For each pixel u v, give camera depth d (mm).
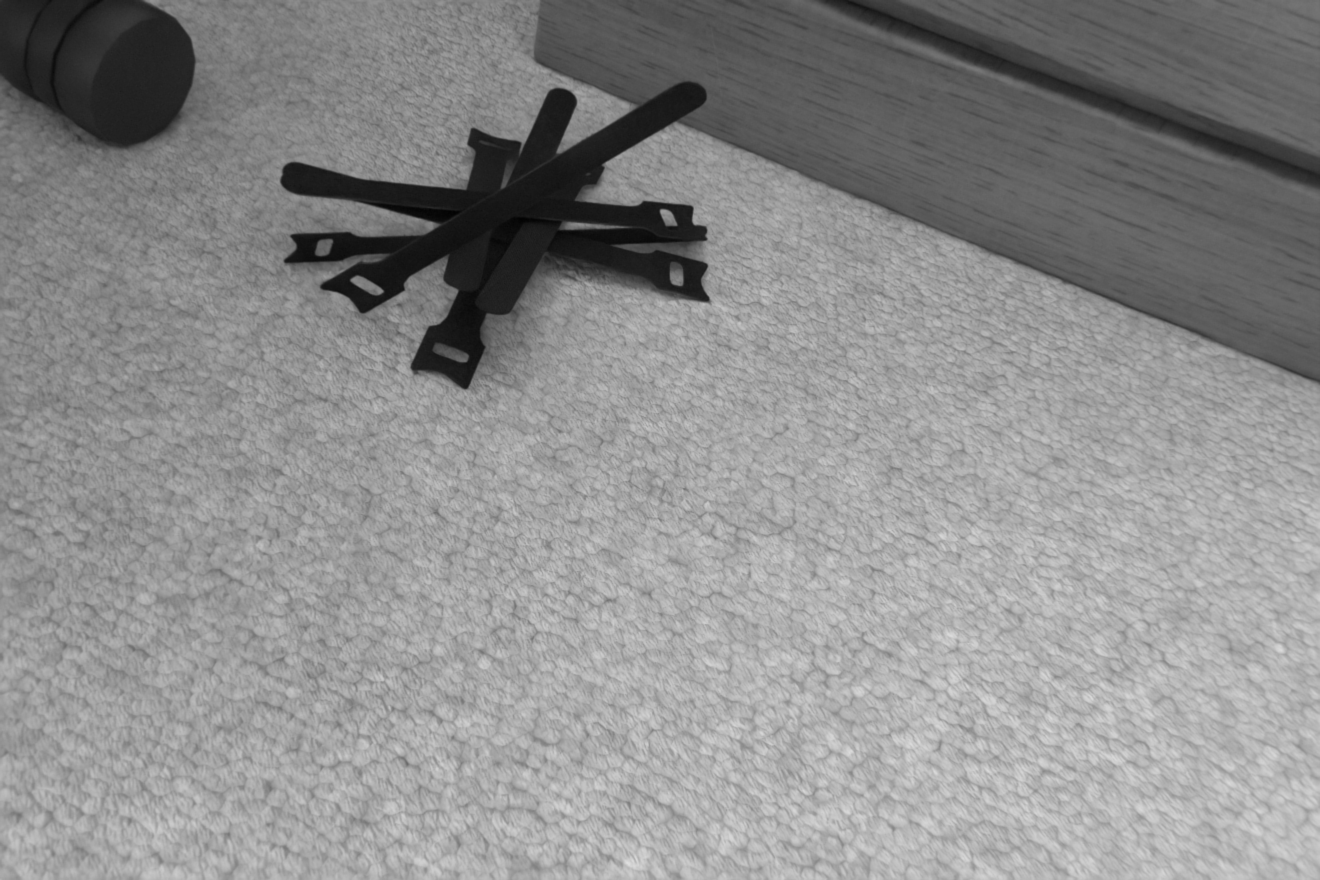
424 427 579
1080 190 669
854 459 599
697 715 508
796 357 635
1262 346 669
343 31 750
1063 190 672
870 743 510
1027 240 690
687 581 546
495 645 516
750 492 580
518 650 515
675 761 495
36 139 662
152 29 643
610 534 556
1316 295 650
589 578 541
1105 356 663
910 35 672
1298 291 652
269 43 734
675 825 479
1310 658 563
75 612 502
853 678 527
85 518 529
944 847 487
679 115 538
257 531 535
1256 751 531
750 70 707
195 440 559
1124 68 629
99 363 578
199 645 500
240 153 675
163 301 606
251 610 512
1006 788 506
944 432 617
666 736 501
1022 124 666
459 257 593
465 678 505
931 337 656
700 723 506
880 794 497
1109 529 593
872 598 552
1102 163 660
